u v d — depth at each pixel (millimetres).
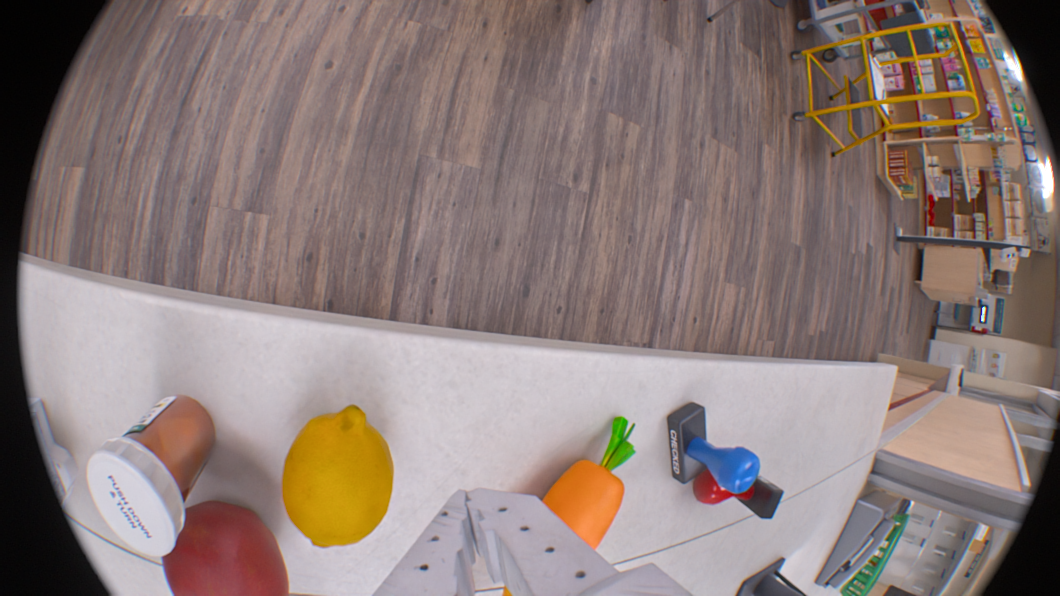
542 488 212
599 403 223
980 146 1559
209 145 743
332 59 861
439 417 182
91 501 86
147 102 613
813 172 1907
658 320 1441
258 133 804
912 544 1964
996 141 1348
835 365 378
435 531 78
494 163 1105
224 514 115
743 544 334
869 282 2478
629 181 1320
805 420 352
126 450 67
